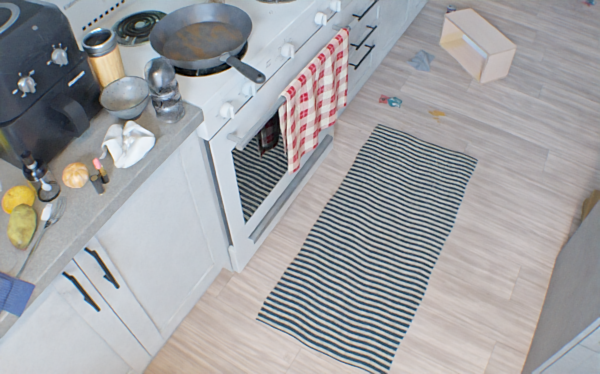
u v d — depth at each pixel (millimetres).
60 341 1062
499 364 1618
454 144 2301
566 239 1942
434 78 2619
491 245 1937
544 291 1793
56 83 969
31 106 925
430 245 1936
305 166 1949
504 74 2604
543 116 2426
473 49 2771
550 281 1801
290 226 2019
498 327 1709
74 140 1096
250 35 1338
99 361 1246
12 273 869
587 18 3074
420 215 2035
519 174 2176
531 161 2226
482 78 2543
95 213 961
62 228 937
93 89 1078
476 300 1784
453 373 1607
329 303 1790
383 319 1743
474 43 2760
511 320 1723
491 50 2434
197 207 1402
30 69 888
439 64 2699
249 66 1102
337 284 1839
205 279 1642
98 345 1215
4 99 860
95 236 1038
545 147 2284
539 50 2805
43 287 883
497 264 1880
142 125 1122
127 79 1132
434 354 1655
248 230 1709
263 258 1924
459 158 2230
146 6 1463
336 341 1689
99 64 1080
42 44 895
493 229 1987
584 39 2902
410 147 2282
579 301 1319
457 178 2154
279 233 1998
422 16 3024
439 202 2075
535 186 2129
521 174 2176
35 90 891
